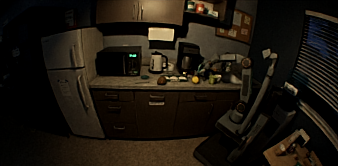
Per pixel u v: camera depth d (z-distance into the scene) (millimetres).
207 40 1514
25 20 555
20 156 489
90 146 1232
